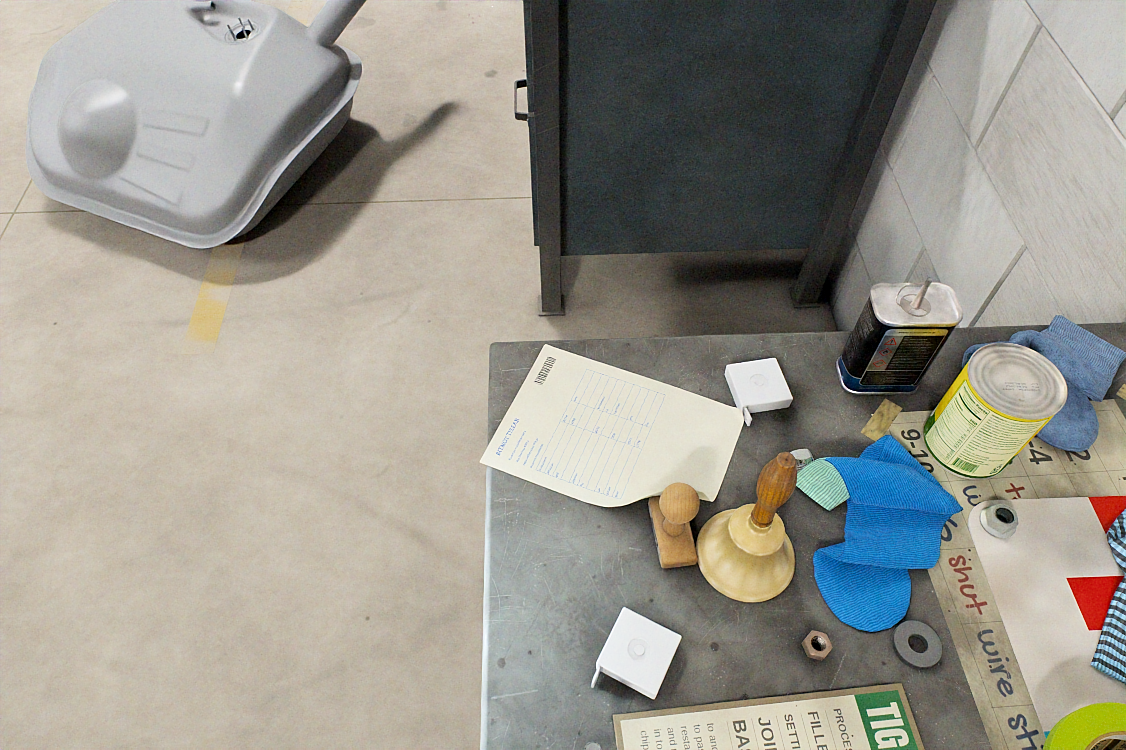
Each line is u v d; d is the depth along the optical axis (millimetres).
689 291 1841
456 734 1281
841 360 755
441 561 1456
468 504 1524
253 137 1766
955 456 680
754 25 1293
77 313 1824
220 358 1741
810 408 740
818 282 1748
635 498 681
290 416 1649
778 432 724
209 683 1333
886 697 585
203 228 1817
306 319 1805
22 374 1722
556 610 629
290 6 2602
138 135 1820
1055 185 1002
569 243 1688
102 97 1799
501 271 1886
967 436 656
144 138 1816
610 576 645
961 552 653
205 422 1643
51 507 1531
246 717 1300
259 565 1456
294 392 1685
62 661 1358
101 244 1956
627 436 723
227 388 1693
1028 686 588
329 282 1872
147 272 1898
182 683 1334
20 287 1874
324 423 1638
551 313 1799
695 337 792
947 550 654
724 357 776
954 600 629
